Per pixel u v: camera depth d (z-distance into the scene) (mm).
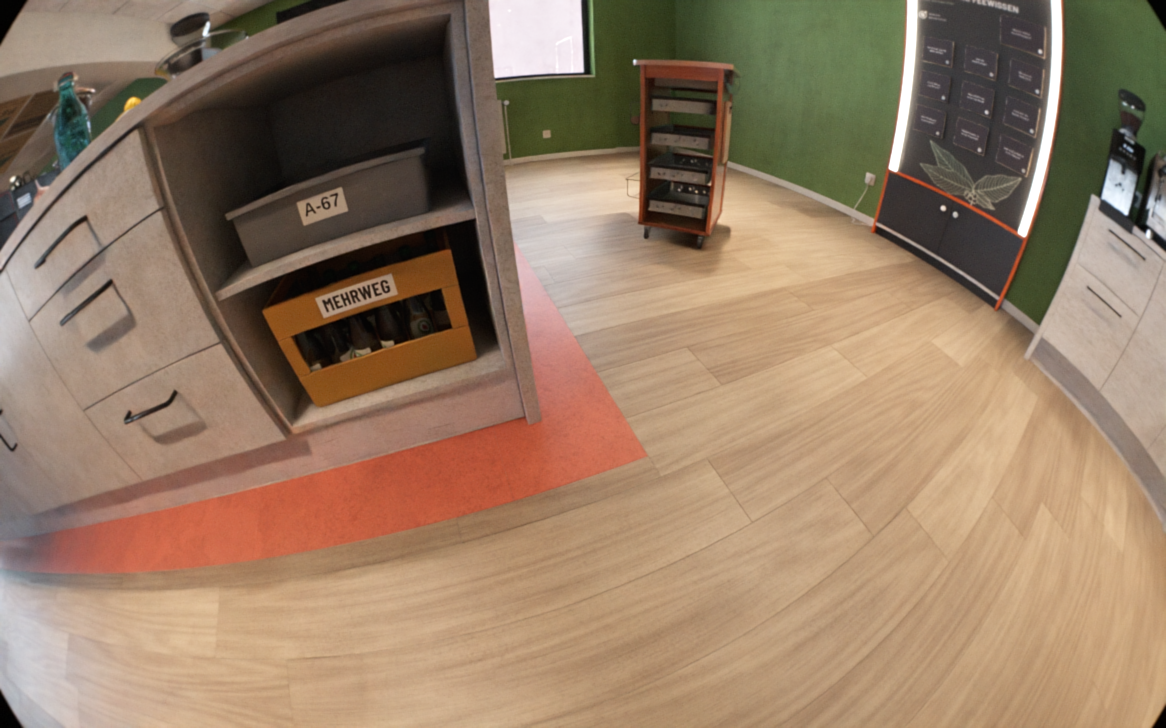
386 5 300
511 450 842
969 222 1344
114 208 235
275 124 651
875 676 383
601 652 505
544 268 1557
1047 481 545
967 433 758
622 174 3028
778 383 977
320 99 674
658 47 3381
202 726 225
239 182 528
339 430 735
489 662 488
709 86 1287
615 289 1394
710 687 441
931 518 596
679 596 574
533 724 408
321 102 680
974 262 1393
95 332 297
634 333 1174
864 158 2049
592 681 466
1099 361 561
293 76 464
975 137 1085
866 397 912
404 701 415
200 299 422
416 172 535
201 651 359
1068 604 256
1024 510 516
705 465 790
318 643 465
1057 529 423
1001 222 1134
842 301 1326
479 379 791
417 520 698
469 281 1125
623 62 3413
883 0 1176
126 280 309
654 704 430
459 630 529
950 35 867
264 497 703
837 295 1364
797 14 1877
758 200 2457
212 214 437
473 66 408
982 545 500
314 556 607
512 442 860
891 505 647
